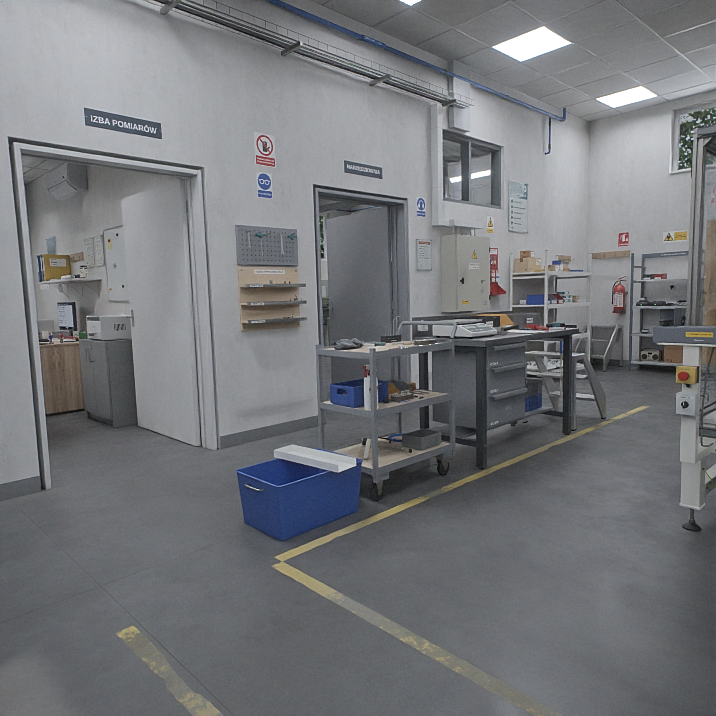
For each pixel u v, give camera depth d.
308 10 4.701
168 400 4.703
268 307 4.566
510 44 5.652
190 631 1.973
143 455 4.237
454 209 6.222
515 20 5.167
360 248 6.167
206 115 4.120
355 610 2.069
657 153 7.723
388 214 5.777
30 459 3.452
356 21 5.073
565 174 7.926
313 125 4.802
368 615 2.035
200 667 1.781
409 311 5.813
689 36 5.642
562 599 2.110
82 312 6.729
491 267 6.770
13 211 3.318
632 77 6.663
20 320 3.372
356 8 4.865
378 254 5.936
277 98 4.536
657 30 5.482
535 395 4.508
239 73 4.288
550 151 7.599
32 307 3.412
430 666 1.752
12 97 3.286
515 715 1.545
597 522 2.794
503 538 2.638
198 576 2.360
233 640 1.913
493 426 3.737
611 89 7.031
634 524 2.761
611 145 8.142
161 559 2.526
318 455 3.060
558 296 7.189
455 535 2.683
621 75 6.586
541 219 7.543
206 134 4.128
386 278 5.868
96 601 2.193
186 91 4.006
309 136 4.779
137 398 5.169
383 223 5.830
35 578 2.394
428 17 5.050
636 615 1.999
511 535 2.668
